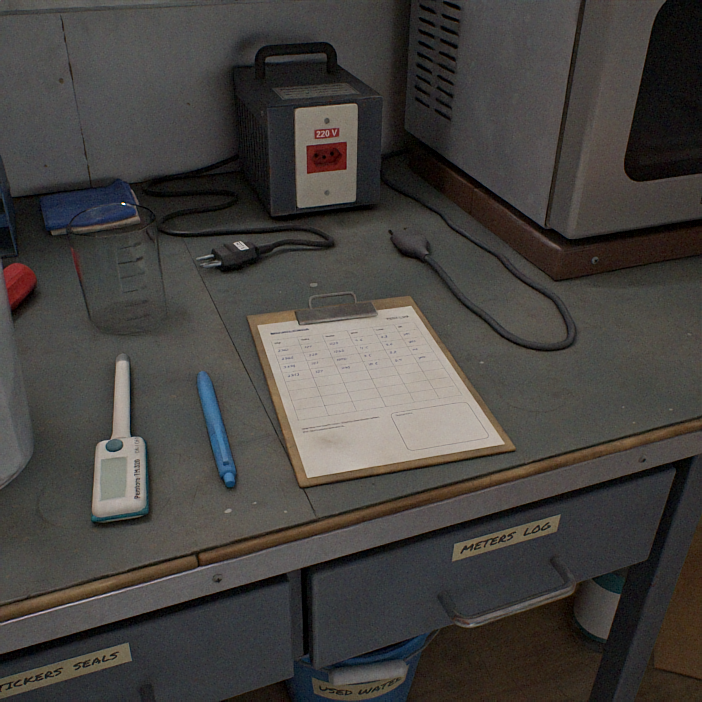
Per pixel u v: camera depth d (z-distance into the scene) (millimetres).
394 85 1073
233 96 1001
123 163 994
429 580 626
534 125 761
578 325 715
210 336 692
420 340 683
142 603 477
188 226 893
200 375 623
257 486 530
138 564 471
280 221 908
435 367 647
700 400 619
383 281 784
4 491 523
